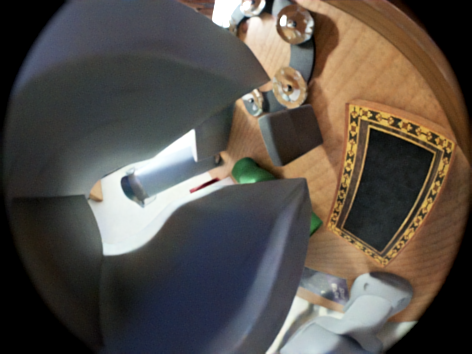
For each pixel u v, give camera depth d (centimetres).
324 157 13.3
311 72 10.2
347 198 8.8
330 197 14.1
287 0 7.0
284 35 9.7
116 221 44.4
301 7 6.5
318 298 21.9
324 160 13.4
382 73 5.3
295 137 11.0
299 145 11.2
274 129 10.2
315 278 20.9
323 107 11.2
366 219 7.6
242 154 28.2
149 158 7.2
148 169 31.7
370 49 5.1
